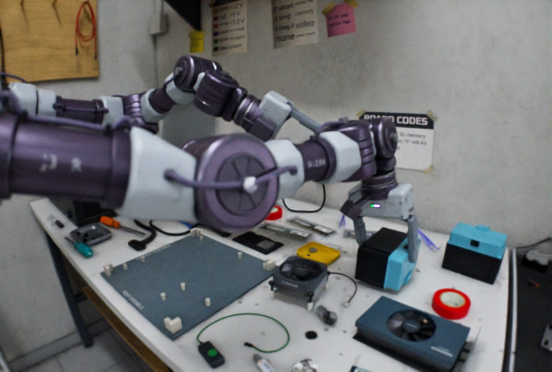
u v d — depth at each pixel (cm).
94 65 116.5
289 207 99.1
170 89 61.3
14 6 85.2
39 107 51.1
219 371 38.2
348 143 41.3
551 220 57.7
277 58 98.0
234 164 28.2
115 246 73.3
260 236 78.5
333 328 46.3
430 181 76.3
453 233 57.7
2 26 83.8
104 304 113.6
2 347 95.6
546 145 56.0
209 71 54.9
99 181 22.6
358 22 78.5
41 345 110.2
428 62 69.8
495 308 45.6
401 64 74.3
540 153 57.3
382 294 54.1
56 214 92.8
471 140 67.5
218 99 55.1
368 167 44.0
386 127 48.0
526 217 61.7
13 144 18.3
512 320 42.3
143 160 23.5
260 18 98.4
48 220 87.6
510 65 57.6
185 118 135.1
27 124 19.9
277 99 53.8
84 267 62.8
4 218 97.0
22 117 19.7
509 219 64.6
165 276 60.4
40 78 99.8
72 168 21.1
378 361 38.7
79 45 109.4
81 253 68.2
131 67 132.0
